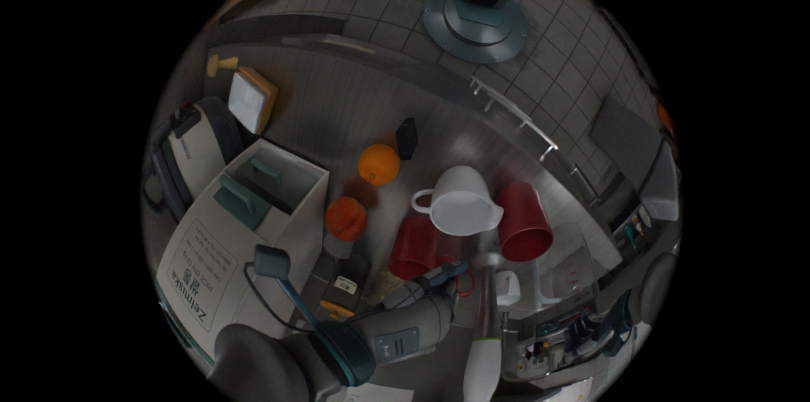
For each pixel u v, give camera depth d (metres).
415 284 0.174
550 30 0.516
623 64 0.336
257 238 0.198
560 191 0.270
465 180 0.238
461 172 0.254
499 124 0.307
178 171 0.131
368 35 0.782
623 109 0.458
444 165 0.292
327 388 0.071
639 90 0.354
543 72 0.719
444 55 0.816
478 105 0.343
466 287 0.537
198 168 0.187
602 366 0.416
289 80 0.230
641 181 0.374
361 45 0.710
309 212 0.309
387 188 0.343
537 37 0.586
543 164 0.267
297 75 0.224
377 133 0.277
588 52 0.481
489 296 0.313
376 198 0.364
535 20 0.511
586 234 0.315
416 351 0.141
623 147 0.510
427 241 0.334
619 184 0.933
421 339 0.143
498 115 0.385
